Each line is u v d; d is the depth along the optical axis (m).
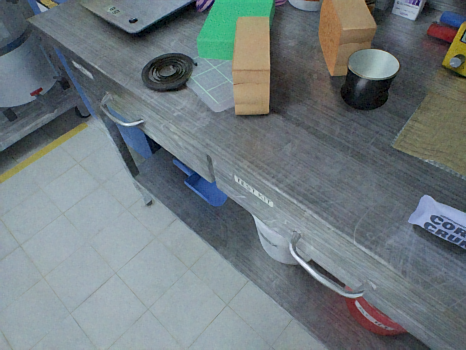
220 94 0.589
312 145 0.509
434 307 0.378
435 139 0.485
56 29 0.764
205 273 1.288
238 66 0.472
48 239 1.423
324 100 0.566
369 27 0.514
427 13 0.701
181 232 1.400
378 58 0.532
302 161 0.492
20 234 1.446
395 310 0.479
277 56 0.648
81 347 1.161
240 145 0.519
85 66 0.711
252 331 1.155
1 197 1.572
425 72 0.591
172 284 1.272
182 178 1.285
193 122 0.556
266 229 0.858
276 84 0.599
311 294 0.996
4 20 1.387
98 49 0.704
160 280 1.284
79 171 1.635
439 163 0.470
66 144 1.749
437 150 0.468
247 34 0.520
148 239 1.391
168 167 1.322
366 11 0.539
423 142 0.488
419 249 0.401
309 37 0.678
